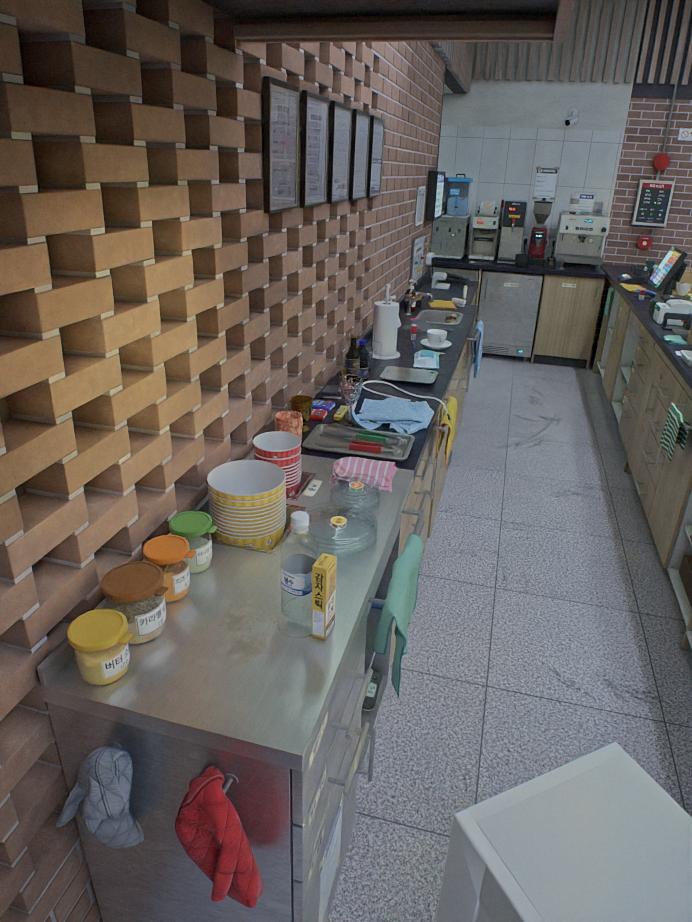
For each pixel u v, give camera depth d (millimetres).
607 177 5835
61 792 1118
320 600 1105
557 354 5951
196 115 1309
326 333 2412
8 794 981
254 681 1043
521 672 2317
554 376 5723
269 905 1107
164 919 1229
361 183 2535
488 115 5889
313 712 987
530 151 5918
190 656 1090
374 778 1890
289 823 993
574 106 5676
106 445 1119
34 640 997
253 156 1542
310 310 2161
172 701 996
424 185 4182
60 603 1050
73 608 1145
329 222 2234
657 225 5818
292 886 1077
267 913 1119
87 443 1089
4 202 852
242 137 1467
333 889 1425
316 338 2273
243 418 1716
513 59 5653
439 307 3886
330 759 1151
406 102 3242
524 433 4447
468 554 3025
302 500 1612
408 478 1746
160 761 1016
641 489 3413
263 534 1432
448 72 4641
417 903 1559
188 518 1306
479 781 1890
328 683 1044
